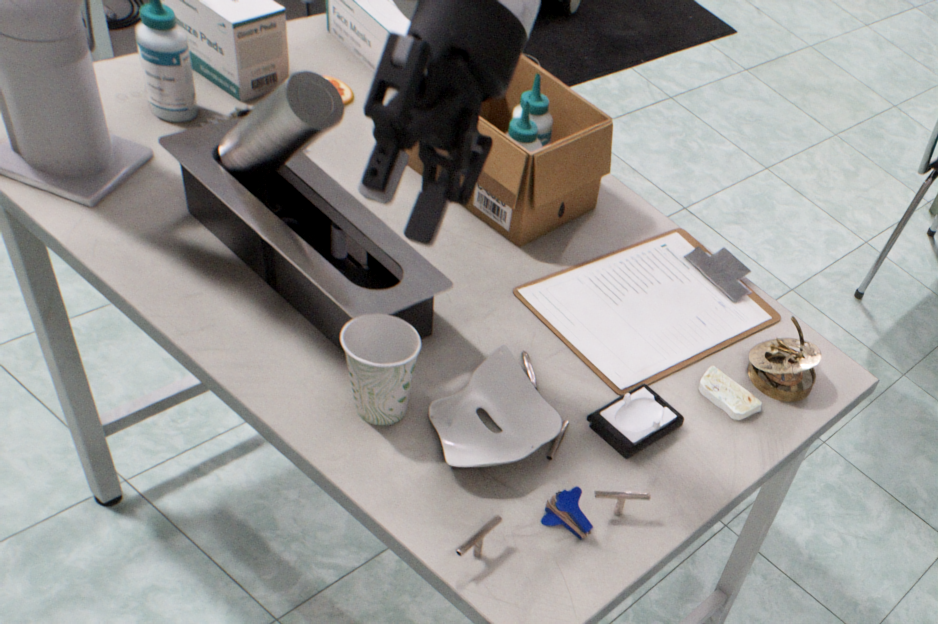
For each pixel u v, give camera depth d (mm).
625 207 1539
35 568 1679
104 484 1740
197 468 1884
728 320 1455
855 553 2300
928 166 2664
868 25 3975
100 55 2194
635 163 2915
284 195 1292
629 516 1192
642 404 1286
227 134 1159
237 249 1220
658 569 1185
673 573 2100
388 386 1098
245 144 1127
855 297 2879
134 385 1944
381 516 1082
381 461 1124
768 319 1488
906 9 4186
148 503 1812
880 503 2422
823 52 3712
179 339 1131
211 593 1752
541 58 3067
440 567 1069
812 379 1427
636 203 1554
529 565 1107
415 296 1159
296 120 1048
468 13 694
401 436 1152
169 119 1323
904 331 2862
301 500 1916
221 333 1155
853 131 3440
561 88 1415
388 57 656
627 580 1137
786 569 2206
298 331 1193
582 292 1389
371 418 1141
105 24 2161
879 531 2366
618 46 3255
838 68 3677
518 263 1387
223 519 1841
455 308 1298
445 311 1289
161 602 1714
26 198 1177
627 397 1262
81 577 1695
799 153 3241
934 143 2560
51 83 1115
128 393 1930
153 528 1787
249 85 1390
